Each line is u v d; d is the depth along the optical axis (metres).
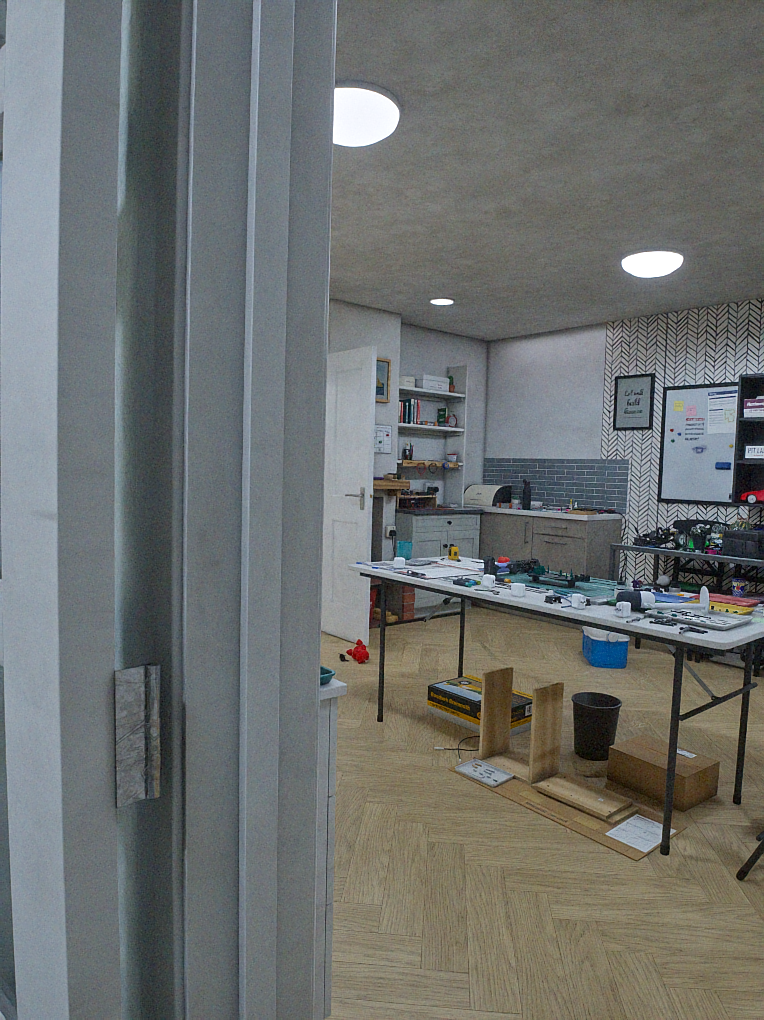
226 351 0.512
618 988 1.554
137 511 0.540
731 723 3.314
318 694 0.598
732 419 4.733
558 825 2.307
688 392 4.975
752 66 1.983
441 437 6.171
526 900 1.887
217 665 0.526
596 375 5.583
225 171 0.500
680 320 5.018
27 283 0.458
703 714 3.436
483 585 2.734
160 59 0.491
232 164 0.503
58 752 0.448
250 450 0.518
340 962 1.623
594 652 4.256
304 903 0.597
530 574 2.850
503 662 4.316
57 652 0.443
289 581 0.563
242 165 0.508
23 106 0.458
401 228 3.505
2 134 0.515
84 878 0.464
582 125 2.389
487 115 2.347
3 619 0.510
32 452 0.460
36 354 0.450
